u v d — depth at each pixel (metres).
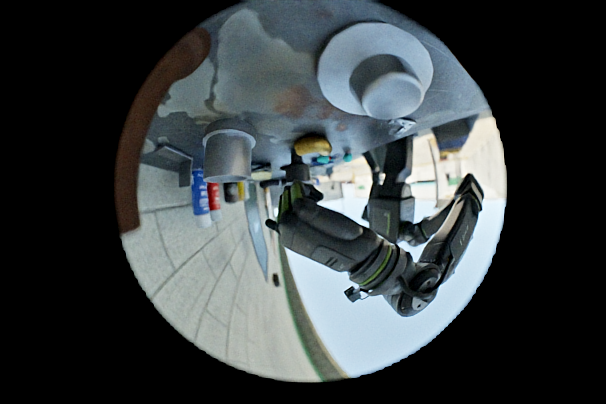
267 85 0.064
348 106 0.092
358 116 0.127
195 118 0.060
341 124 0.154
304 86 0.074
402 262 0.053
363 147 0.270
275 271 2.242
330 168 3.243
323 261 0.089
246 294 0.420
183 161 0.125
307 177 0.282
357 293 0.095
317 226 0.085
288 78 0.061
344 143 0.241
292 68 0.050
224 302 0.180
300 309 2.050
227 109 0.076
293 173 0.271
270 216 7.207
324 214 0.085
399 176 0.443
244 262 0.676
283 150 0.254
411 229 0.284
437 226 0.148
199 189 0.222
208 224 0.237
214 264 0.287
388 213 0.429
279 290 1.727
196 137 0.093
